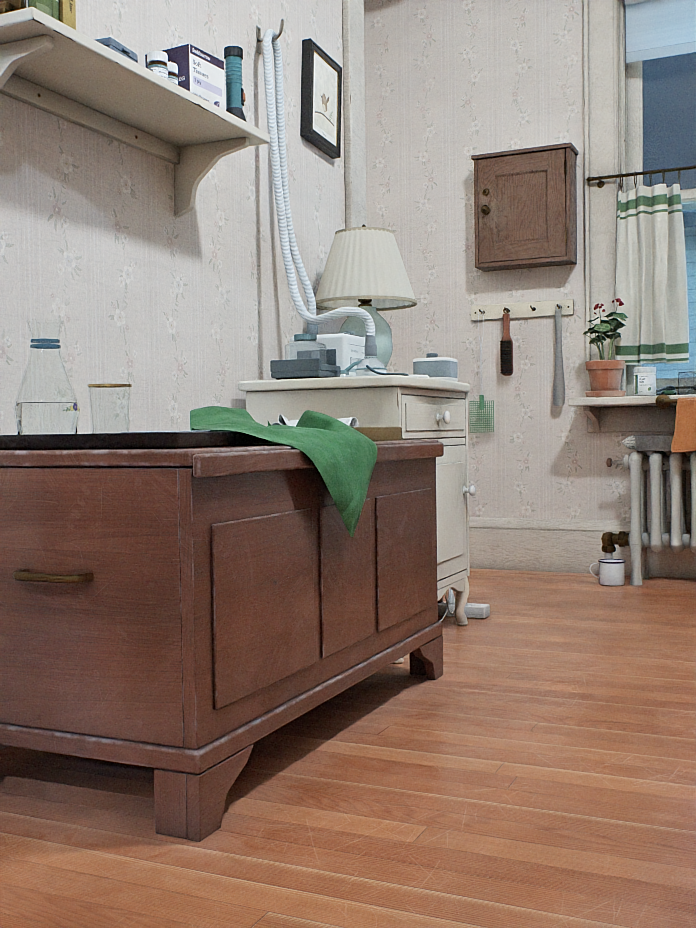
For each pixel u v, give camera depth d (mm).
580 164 3564
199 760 1279
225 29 2349
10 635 1407
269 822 1341
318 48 2733
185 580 1283
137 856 1239
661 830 1295
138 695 1320
